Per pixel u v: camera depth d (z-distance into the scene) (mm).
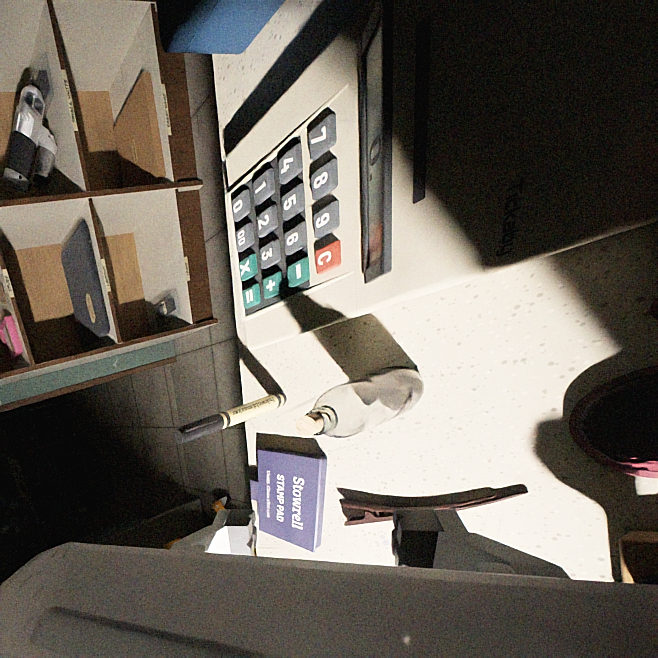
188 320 1446
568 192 139
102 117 1397
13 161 1166
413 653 63
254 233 290
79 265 1312
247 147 272
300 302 277
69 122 1102
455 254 172
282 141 248
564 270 177
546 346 190
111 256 1546
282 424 360
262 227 276
